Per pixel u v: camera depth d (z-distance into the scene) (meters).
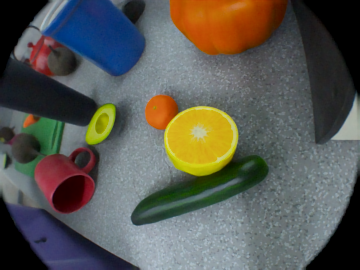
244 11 0.151
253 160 0.162
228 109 0.216
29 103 0.235
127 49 0.293
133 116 0.296
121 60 0.301
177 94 0.260
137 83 0.310
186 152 0.164
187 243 0.202
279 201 0.166
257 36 0.178
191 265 0.193
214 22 0.168
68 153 0.375
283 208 0.163
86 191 0.308
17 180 0.532
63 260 0.319
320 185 0.150
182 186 0.189
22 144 0.372
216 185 0.168
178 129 0.182
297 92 0.180
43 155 0.399
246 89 0.210
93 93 0.376
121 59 0.299
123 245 0.246
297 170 0.164
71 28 0.216
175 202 0.182
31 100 0.235
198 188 0.176
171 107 0.226
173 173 0.233
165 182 0.236
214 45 0.202
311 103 0.170
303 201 0.155
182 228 0.209
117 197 0.273
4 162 0.594
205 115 0.185
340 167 0.144
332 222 0.135
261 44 0.212
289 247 0.150
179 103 0.255
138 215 0.205
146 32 0.335
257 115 0.197
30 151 0.389
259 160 0.161
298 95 0.179
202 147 0.163
